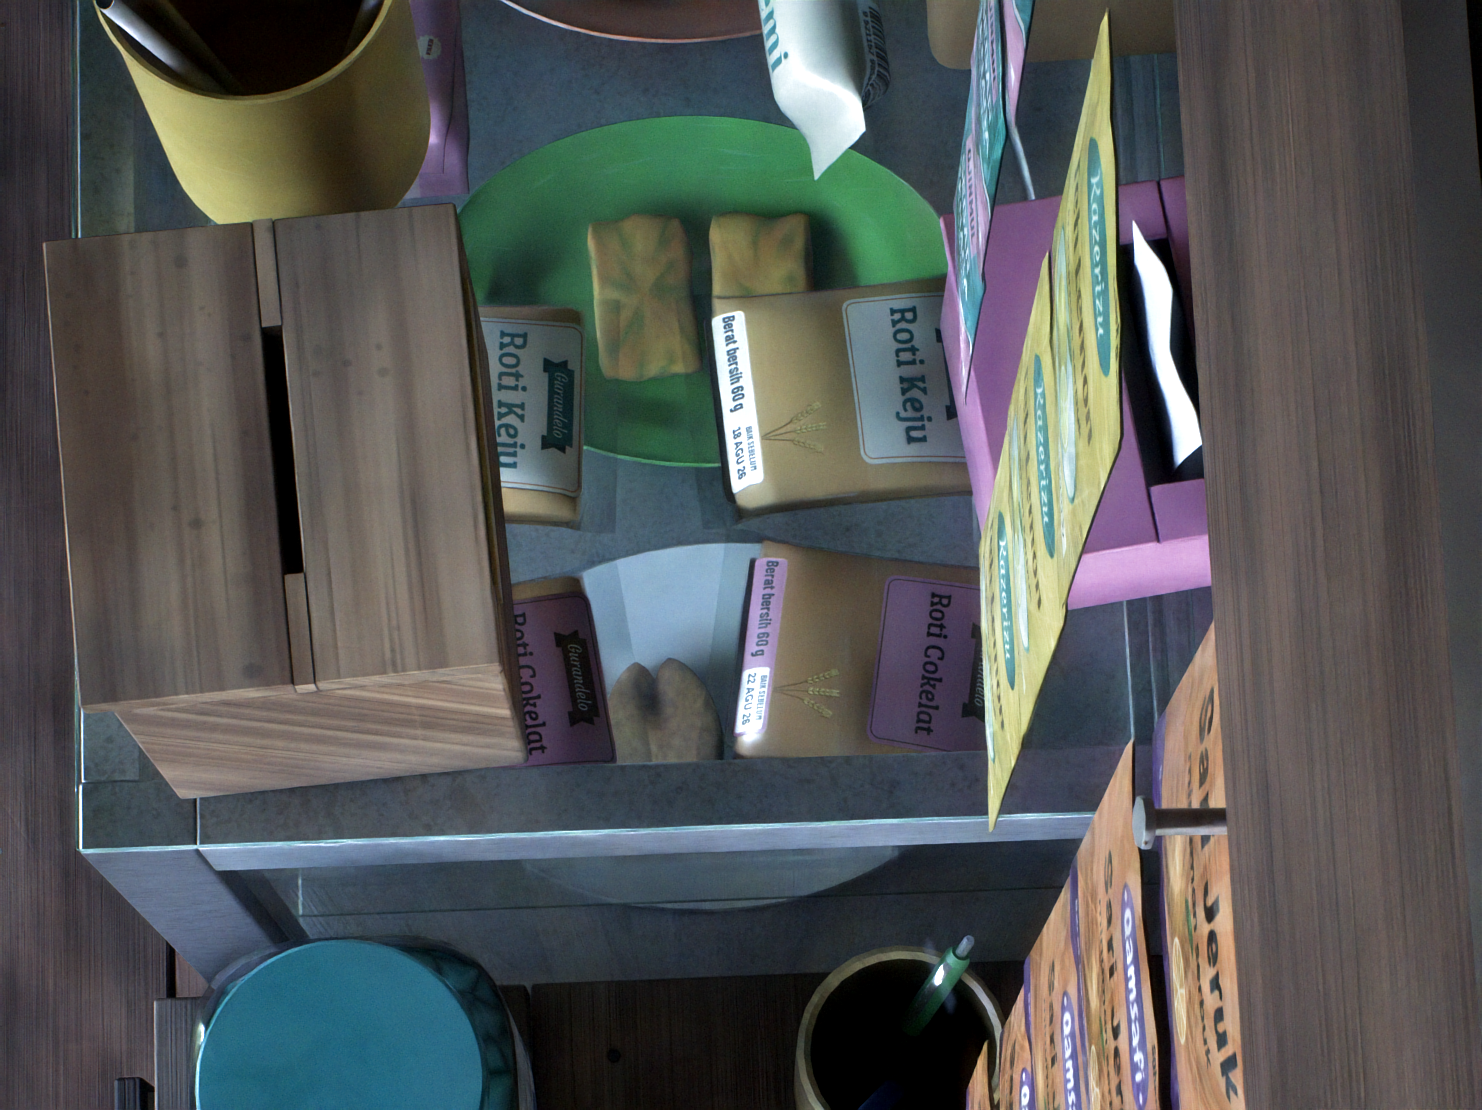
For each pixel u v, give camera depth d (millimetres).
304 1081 1161
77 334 1039
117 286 1043
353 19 1198
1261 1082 256
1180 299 1143
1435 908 191
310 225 1048
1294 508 232
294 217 1050
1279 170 233
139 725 1048
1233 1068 430
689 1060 1356
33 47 2389
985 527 796
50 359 2350
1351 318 209
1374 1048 211
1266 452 243
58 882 2287
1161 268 1086
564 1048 1354
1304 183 224
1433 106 189
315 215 1050
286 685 1023
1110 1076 552
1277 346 237
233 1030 1163
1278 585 240
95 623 1024
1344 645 216
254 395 1038
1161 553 1119
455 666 1026
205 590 1027
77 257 1044
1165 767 487
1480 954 182
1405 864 199
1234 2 249
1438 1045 192
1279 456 238
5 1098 2260
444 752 1129
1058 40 1193
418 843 1163
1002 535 738
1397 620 199
